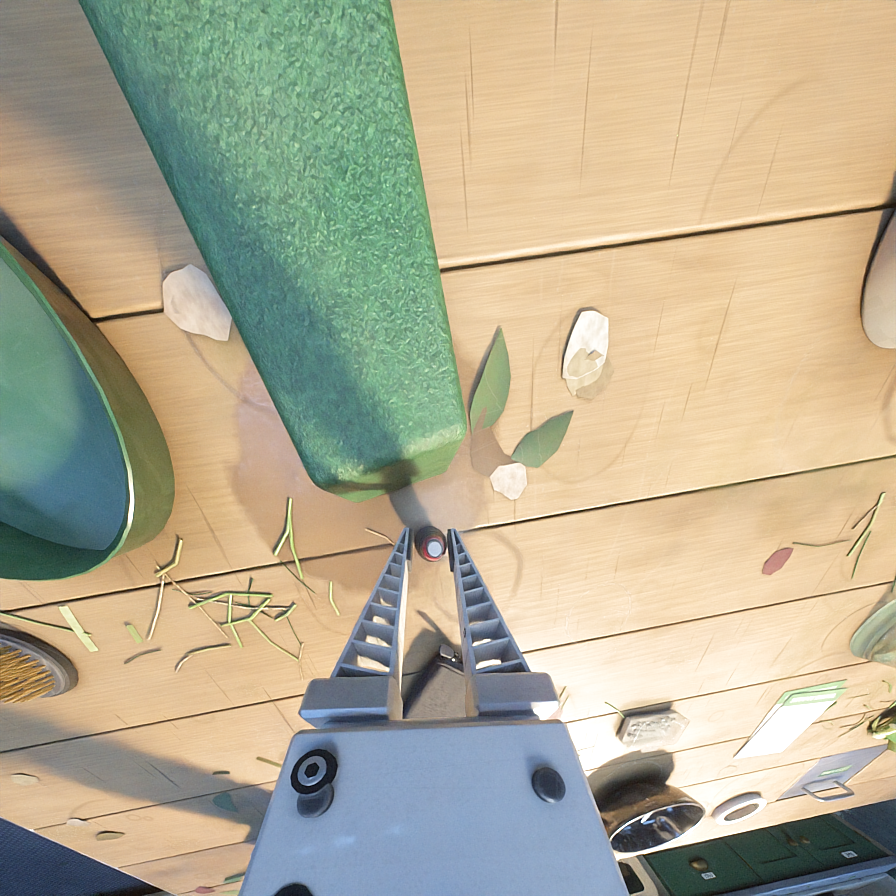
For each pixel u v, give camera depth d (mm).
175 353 127
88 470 143
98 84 93
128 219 107
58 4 86
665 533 207
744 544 221
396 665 75
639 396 159
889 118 118
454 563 115
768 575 241
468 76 100
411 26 94
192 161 64
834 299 147
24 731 228
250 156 65
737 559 228
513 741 50
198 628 200
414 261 76
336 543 181
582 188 117
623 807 376
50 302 95
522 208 118
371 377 88
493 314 134
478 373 145
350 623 213
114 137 98
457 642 236
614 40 100
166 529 164
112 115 96
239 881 429
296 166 66
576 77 103
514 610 226
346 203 70
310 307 78
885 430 187
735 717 358
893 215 132
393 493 169
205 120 62
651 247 129
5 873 1778
